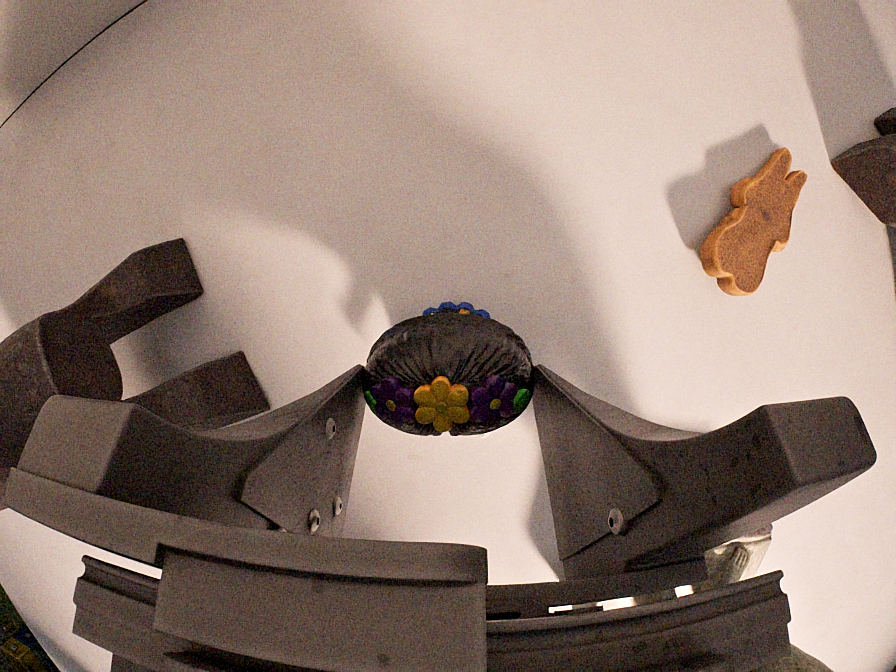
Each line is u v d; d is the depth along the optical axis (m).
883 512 0.199
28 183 0.208
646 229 0.188
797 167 0.174
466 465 0.212
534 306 0.198
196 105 0.193
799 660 0.088
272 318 0.208
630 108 0.179
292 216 0.200
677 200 0.185
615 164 0.185
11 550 0.281
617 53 0.175
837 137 0.166
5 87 0.168
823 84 0.161
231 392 0.188
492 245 0.195
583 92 0.180
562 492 0.113
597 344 0.198
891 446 0.191
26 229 0.214
